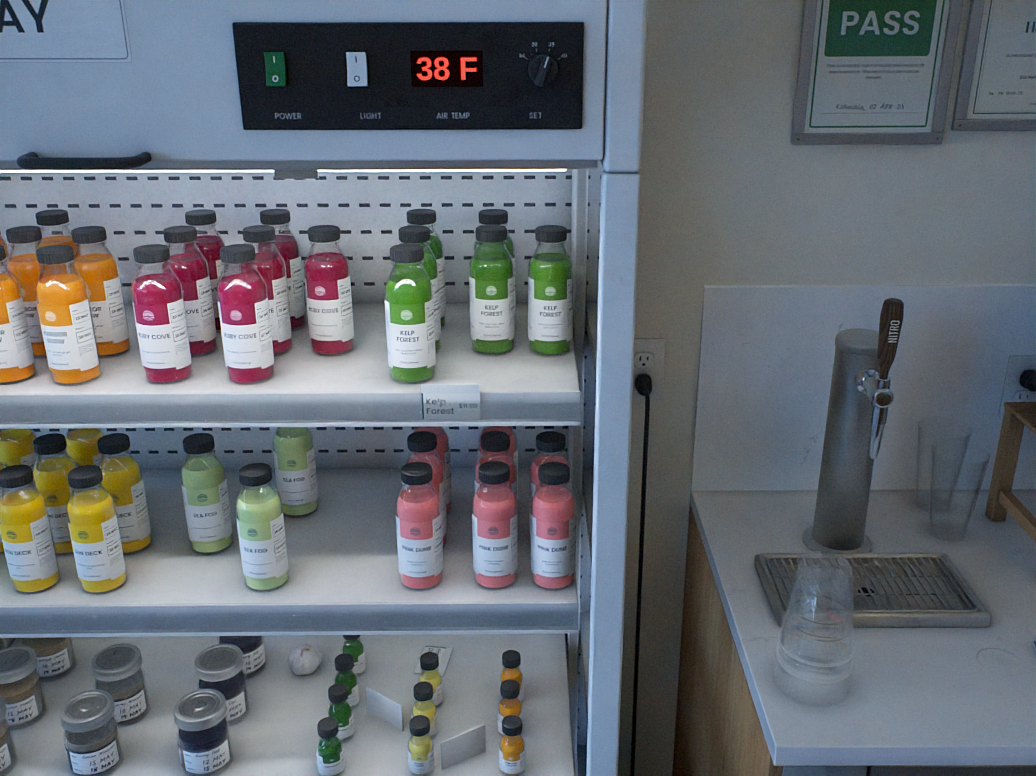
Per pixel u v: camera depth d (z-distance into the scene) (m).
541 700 1.551
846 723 1.271
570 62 0.883
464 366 1.305
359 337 1.408
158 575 1.366
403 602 1.307
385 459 1.653
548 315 1.312
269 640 1.691
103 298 1.307
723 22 1.548
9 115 0.901
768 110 1.597
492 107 0.897
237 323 1.216
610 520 1.058
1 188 1.485
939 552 1.598
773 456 1.809
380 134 0.909
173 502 1.552
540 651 1.662
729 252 1.682
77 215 1.500
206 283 1.318
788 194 1.646
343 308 1.322
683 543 1.889
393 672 1.613
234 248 1.210
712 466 1.816
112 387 1.243
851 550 1.631
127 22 0.872
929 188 1.645
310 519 1.503
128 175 1.479
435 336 1.336
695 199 1.648
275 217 1.375
